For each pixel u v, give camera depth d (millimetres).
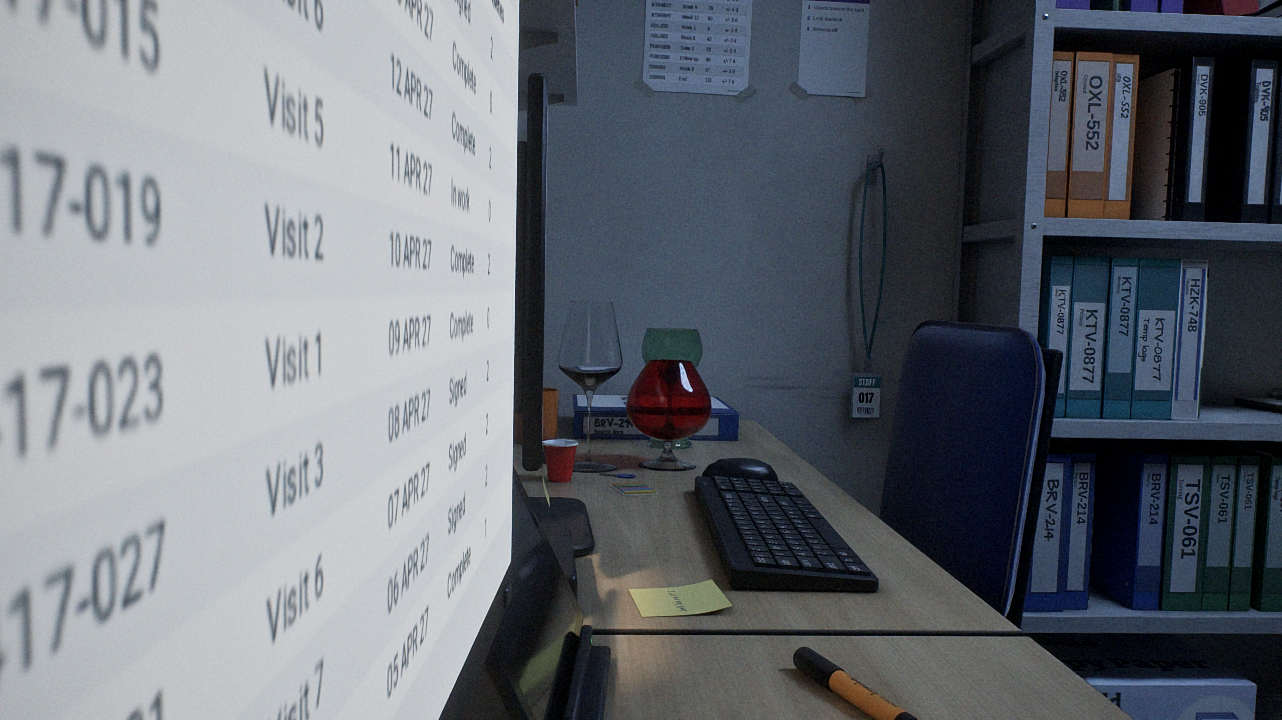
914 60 2081
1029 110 1765
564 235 2069
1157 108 1885
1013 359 1224
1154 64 2017
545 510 1157
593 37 2041
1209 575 1887
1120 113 1806
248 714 152
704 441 1789
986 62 2035
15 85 92
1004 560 1207
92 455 106
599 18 2038
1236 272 2155
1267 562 1886
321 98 180
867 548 1068
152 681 121
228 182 140
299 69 168
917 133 2093
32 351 95
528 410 832
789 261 2099
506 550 463
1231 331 2164
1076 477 1860
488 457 398
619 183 2067
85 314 104
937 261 2116
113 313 110
